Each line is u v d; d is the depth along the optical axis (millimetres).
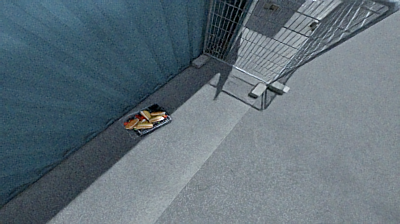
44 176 1084
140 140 1269
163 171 1175
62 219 983
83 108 865
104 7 552
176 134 1323
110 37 677
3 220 953
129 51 835
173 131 1333
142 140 1270
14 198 1010
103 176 1120
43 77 584
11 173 816
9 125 601
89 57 672
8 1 377
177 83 1580
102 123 1199
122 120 1335
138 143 1256
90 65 708
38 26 457
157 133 1311
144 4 675
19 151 742
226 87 1619
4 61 458
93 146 1210
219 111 1473
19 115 623
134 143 1253
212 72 1698
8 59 456
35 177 1023
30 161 881
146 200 1076
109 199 1058
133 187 1106
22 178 941
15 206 991
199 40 1389
